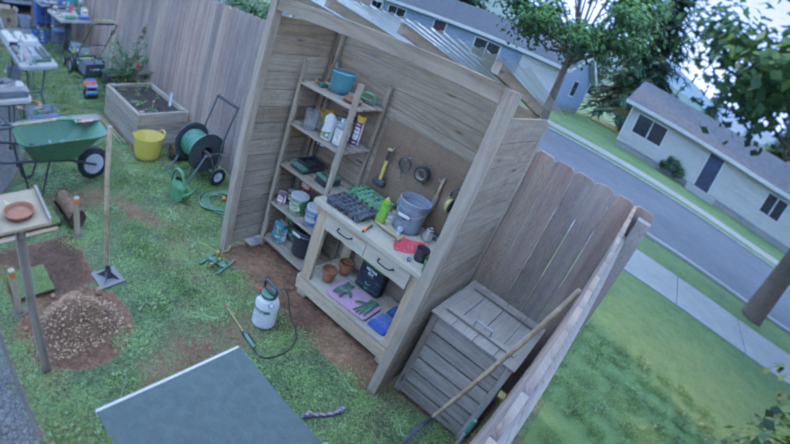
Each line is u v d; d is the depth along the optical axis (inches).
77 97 209.02
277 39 114.76
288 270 147.99
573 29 551.24
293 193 141.99
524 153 97.88
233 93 175.66
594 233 103.03
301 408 102.85
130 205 146.67
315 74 134.01
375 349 122.07
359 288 140.22
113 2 240.65
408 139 125.13
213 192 172.43
